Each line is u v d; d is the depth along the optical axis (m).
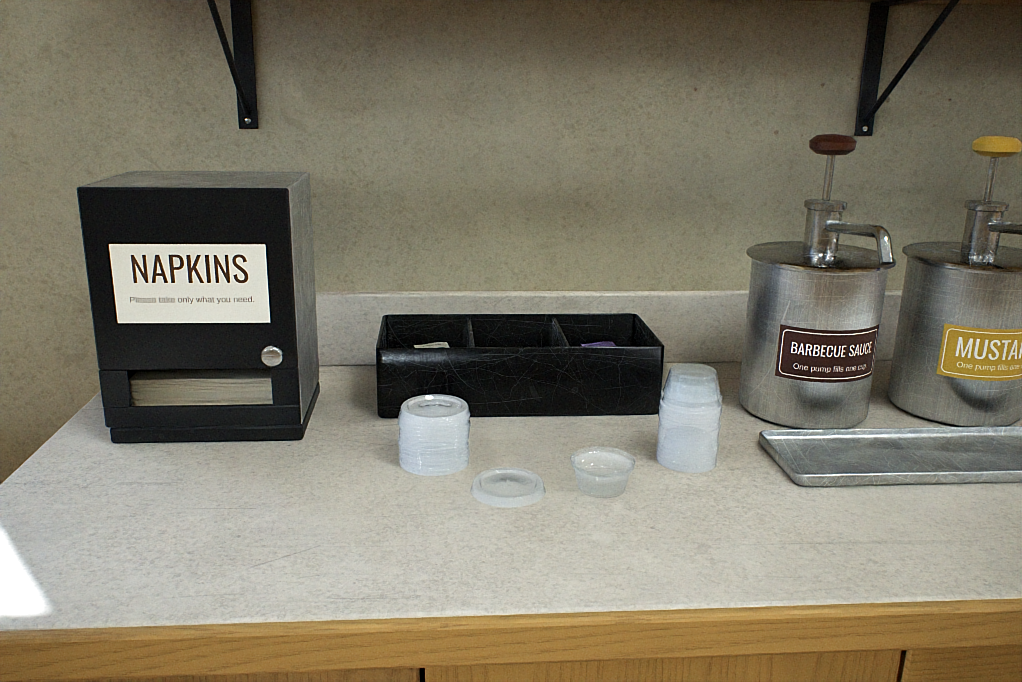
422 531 0.761
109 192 0.846
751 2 1.113
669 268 1.205
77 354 1.175
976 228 1.000
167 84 1.087
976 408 0.998
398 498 0.820
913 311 1.025
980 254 0.998
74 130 1.094
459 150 1.138
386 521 0.777
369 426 0.987
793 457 0.914
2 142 1.091
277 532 0.756
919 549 0.745
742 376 1.051
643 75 1.129
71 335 1.167
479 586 0.680
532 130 1.137
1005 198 1.214
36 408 1.192
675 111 1.145
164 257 0.867
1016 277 0.954
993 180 0.993
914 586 0.690
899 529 0.778
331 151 1.125
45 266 1.139
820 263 0.945
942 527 0.783
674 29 1.115
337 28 1.084
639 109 1.140
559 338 1.076
